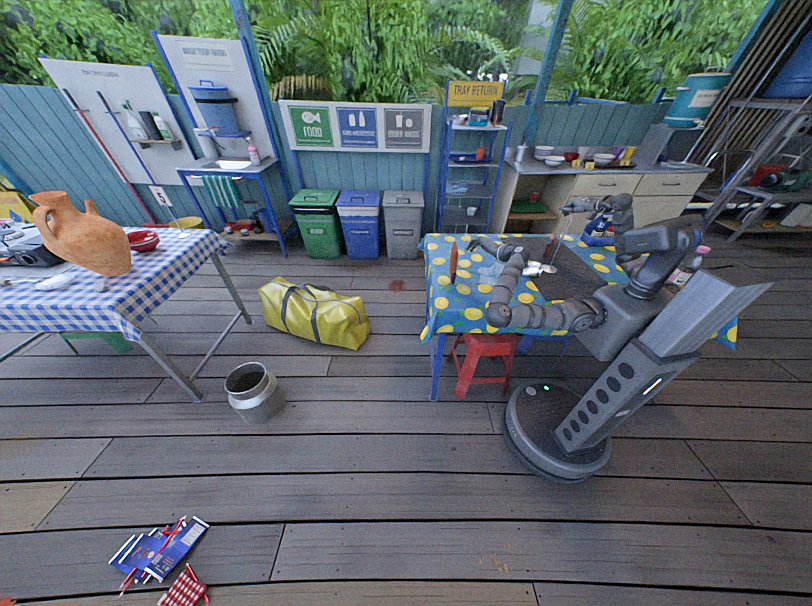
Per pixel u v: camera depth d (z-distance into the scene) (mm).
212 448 1374
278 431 1437
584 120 2508
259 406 1367
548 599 1001
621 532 1149
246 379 1504
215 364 1764
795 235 3315
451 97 2322
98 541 1114
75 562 1071
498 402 1594
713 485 1292
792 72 2816
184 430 1441
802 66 2755
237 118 2427
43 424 1469
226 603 986
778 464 1373
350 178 2811
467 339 1424
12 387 1632
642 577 1053
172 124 2456
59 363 1763
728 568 1084
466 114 2464
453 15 9719
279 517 1164
